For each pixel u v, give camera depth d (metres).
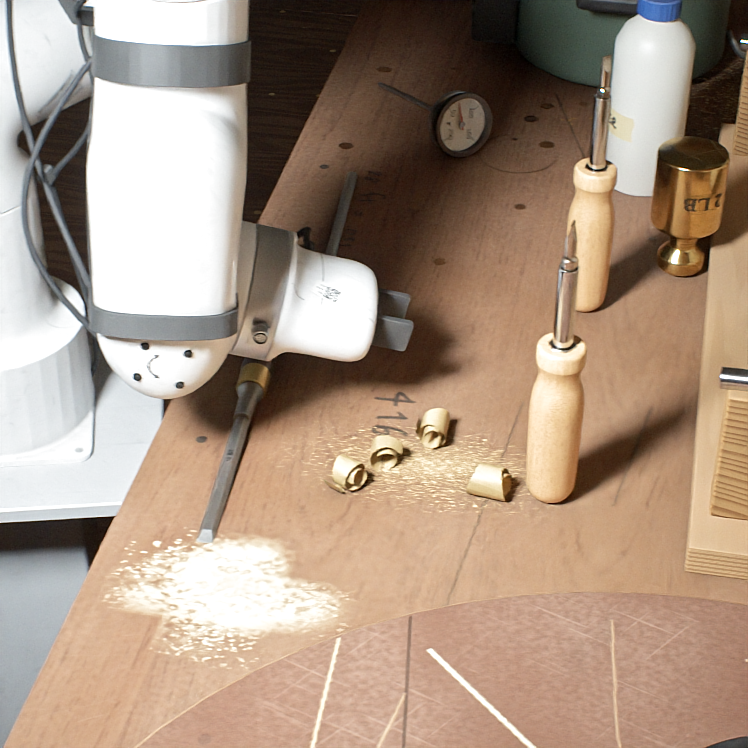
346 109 1.397
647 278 1.200
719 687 0.858
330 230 1.247
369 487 1.016
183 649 0.908
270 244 0.997
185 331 0.926
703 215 1.158
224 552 0.969
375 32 1.513
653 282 1.196
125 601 0.937
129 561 0.963
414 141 1.355
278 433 1.057
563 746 0.828
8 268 1.101
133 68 0.880
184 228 0.893
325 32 3.610
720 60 1.475
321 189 1.294
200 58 0.880
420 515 0.996
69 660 0.901
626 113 1.255
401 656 0.872
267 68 3.474
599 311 1.167
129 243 0.898
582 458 1.040
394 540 0.979
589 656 0.874
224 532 0.983
